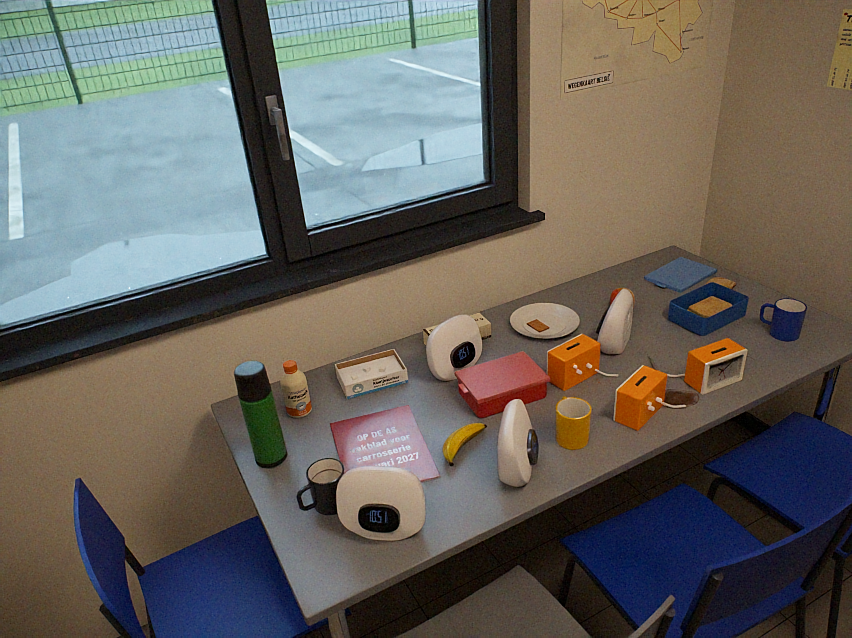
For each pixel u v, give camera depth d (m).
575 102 2.080
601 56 2.051
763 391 1.739
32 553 1.857
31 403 1.683
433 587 2.186
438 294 2.143
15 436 1.699
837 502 1.781
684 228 2.567
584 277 2.337
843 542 1.665
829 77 2.016
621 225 2.401
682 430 1.635
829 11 1.961
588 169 2.219
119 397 1.786
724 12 2.210
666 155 2.360
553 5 1.903
